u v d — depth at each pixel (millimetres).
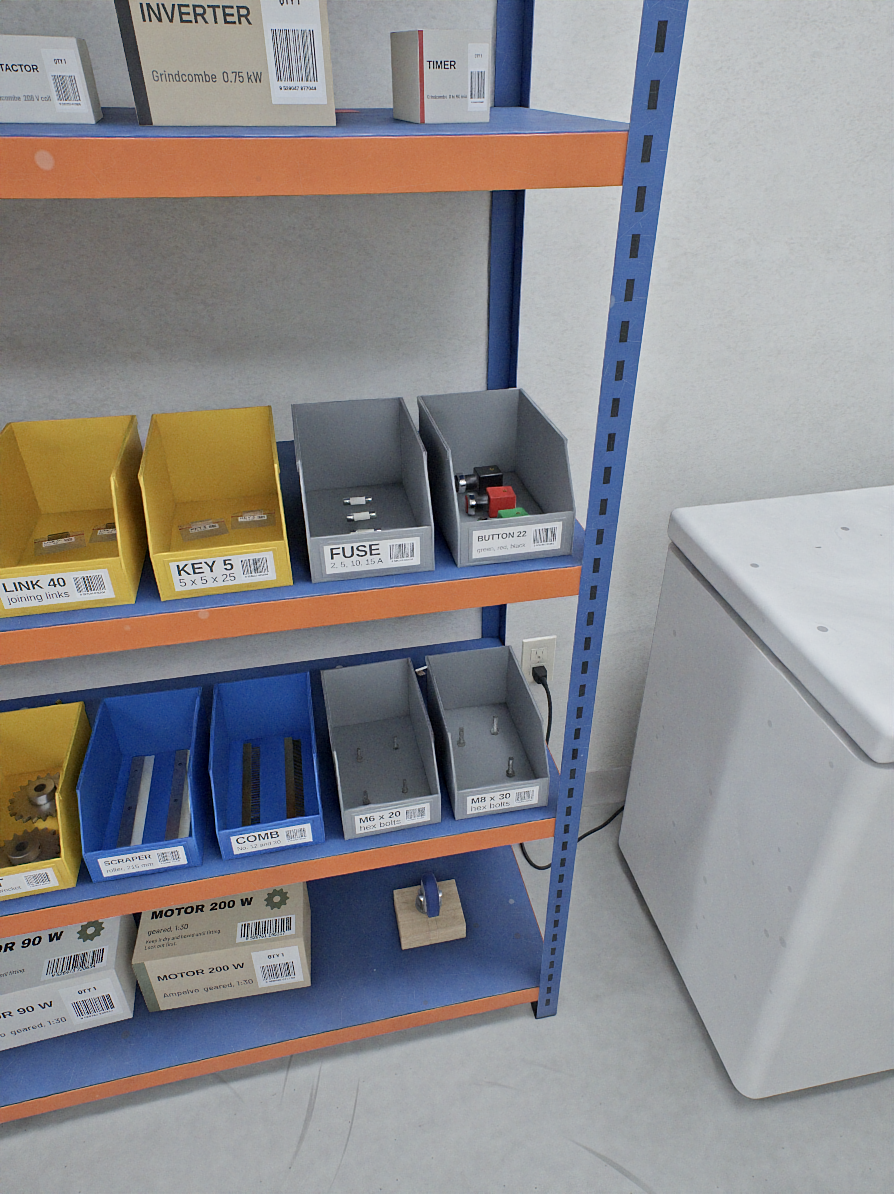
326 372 1200
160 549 879
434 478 994
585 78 1065
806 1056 1256
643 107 674
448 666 1296
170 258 1076
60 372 1125
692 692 1287
